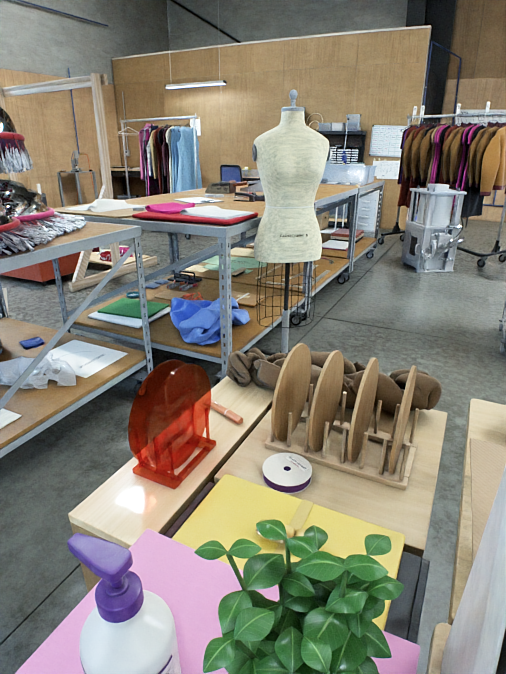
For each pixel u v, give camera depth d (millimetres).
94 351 2329
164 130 6014
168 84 8041
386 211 7161
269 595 482
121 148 9026
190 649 427
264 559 308
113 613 291
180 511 735
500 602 281
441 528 1555
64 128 7745
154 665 303
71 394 1924
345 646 260
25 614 1252
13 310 3637
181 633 442
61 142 7749
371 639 288
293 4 8327
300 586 291
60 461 1889
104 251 4721
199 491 786
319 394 772
